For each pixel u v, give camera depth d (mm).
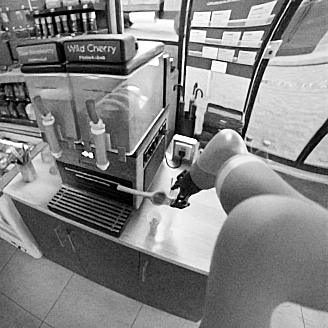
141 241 935
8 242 2058
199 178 648
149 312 1556
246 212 242
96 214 986
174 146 1180
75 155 933
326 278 192
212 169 583
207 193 1070
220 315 249
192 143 1113
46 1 1993
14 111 3374
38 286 1754
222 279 247
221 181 428
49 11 2034
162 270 1015
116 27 2179
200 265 836
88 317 1568
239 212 253
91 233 1077
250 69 1815
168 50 2141
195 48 1932
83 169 971
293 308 1402
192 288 1014
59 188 1108
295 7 1526
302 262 195
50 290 1728
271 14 1533
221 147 532
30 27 2475
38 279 1796
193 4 1674
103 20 2146
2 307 1633
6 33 2781
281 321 1357
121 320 1535
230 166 416
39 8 2068
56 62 601
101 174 939
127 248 1016
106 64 544
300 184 2201
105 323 1529
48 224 1258
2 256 1959
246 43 1688
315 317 1360
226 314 240
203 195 1064
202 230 938
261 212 225
